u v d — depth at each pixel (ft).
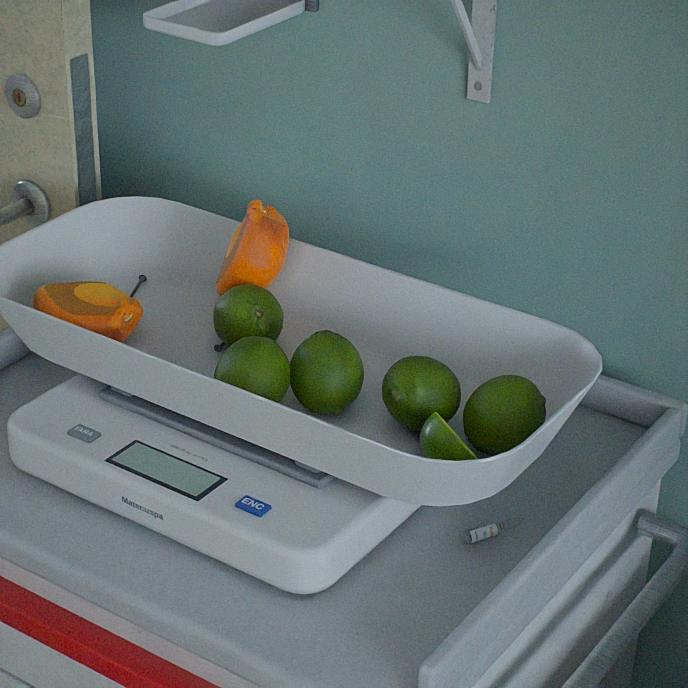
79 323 4.444
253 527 3.944
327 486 4.111
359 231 5.267
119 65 5.605
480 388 4.099
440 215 5.045
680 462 4.896
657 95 4.432
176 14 4.882
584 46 4.502
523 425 4.030
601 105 4.548
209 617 3.884
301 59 5.115
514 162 4.800
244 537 3.939
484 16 4.627
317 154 5.238
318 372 4.204
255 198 5.481
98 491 4.209
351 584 4.012
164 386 4.220
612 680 4.947
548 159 4.726
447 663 3.605
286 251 4.676
